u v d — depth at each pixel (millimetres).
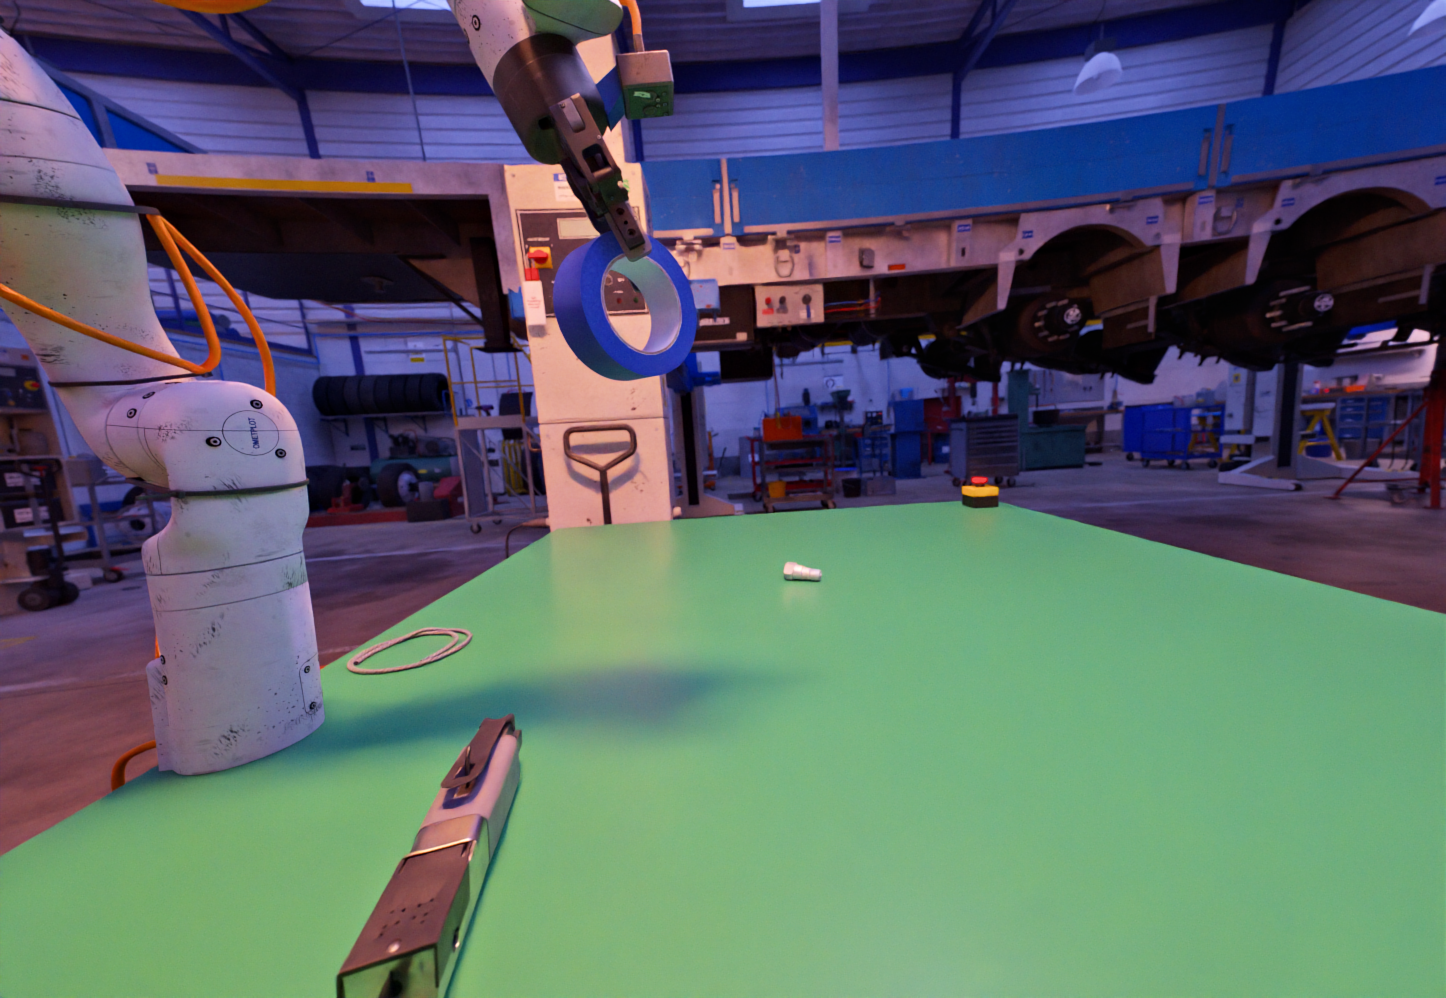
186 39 11057
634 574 1047
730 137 11615
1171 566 914
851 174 3315
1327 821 383
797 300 3460
